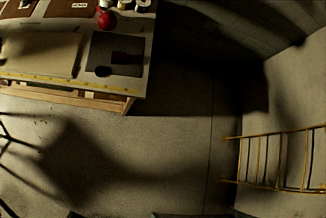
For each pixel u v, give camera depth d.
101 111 1.801
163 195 1.791
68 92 1.276
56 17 0.944
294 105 1.318
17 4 0.877
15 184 1.405
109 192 1.671
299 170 1.123
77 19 0.977
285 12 0.986
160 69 2.030
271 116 1.604
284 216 1.097
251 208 1.562
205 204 1.875
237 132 2.119
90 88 0.931
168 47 1.822
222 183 1.969
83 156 1.678
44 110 1.653
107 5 1.014
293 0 0.832
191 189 1.872
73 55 0.927
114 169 1.729
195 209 1.838
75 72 0.925
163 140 1.898
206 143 2.006
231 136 2.100
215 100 2.128
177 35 1.597
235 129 2.130
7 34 0.839
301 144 1.171
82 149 1.688
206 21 1.343
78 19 0.979
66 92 1.273
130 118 1.858
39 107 1.643
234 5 1.097
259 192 1.530
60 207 1.505
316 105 1.061
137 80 1.000
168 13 1.310
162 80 2.012
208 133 2.032
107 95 1.332
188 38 1.622
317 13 0.811
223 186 1.965
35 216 1.391
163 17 1.365
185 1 1.154
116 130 1.804
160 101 1.964
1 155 1.416
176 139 1.932
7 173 1.399
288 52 1.409
